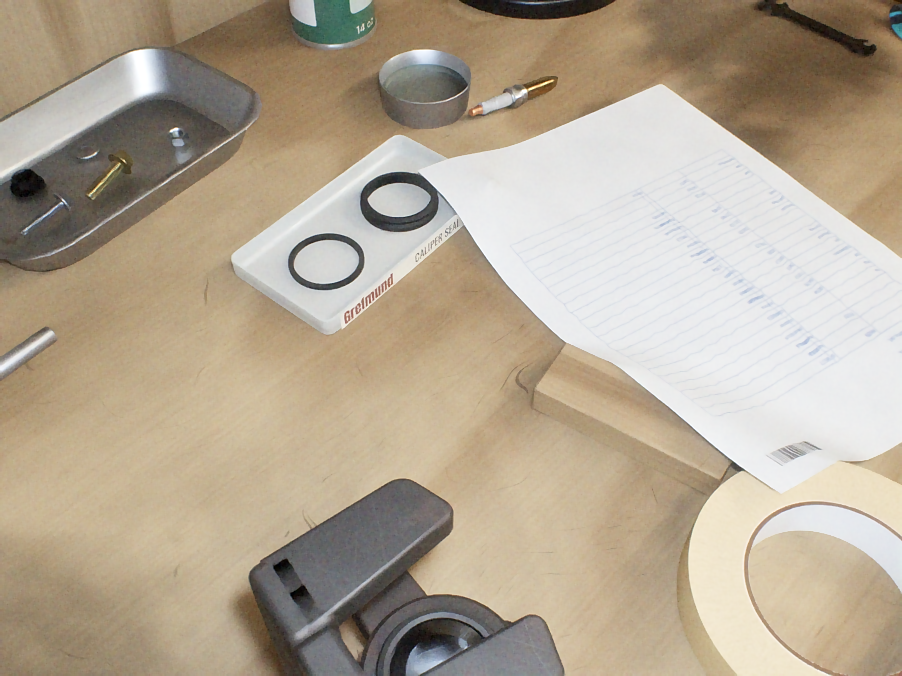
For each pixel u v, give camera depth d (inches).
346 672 10.09
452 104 23.68
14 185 22.03
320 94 25.05
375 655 12.94
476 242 20.84
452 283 20.45
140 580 15.83
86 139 23.66
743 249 21.11
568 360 18.13
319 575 10.83
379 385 18.59
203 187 22.53
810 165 23.17
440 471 17.27
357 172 22.47
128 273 20.61
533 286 20.32
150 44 26.14
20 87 23.94
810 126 24.21
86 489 16.99
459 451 17.57
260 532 16.43
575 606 15.55
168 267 20.74
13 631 15.23
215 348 19.20
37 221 21.14
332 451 17.55
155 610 15.48
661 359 18.80
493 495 16.94
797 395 18.40
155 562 16.05
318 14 25.61
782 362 18.95
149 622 15.34
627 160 23.18
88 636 15.18
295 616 10.50
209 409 18.18
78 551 16.18
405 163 23.15
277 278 20.53
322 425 17.94
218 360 18.99
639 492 17.00
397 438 17.75
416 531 11.21
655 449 16.86
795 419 17.88
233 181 22.68
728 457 16.67
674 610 15.51
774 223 21.69
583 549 16.24
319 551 11.03
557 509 16.76
